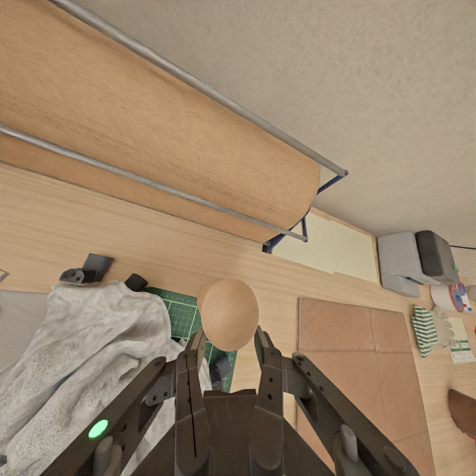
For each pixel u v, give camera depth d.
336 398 0.065
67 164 0.167
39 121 0.122
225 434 0.053
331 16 0.147
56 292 0.175
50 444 0.115
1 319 0.166
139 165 0.149
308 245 0.373
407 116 0.209
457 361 0.516
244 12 0.155
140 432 0.068
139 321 0.205
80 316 0.176
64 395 0.129
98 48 0.111
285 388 0.087
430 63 0.162
